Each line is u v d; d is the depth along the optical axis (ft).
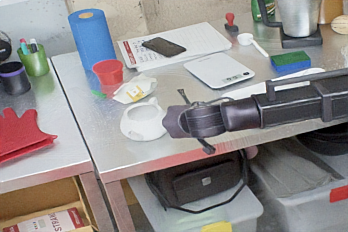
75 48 8.236
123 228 6.256
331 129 7.547
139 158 5.875
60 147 6.172
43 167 5.941
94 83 7.102
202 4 8.351
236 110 4.448
